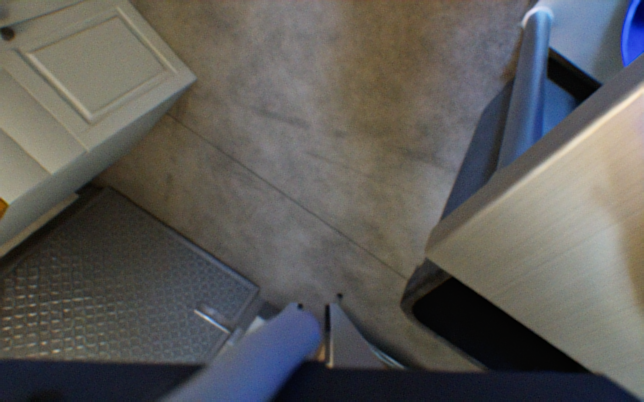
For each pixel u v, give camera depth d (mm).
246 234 2046
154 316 1972
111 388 61
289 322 63
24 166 1079
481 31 1089
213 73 1518
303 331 64
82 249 2006
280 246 1997
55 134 1156
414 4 1113
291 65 1370
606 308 341
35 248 1922
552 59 1064
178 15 1426
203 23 1406
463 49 1133
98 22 1365
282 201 1794
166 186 2062
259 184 1785
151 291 2031
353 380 65
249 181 1799
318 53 1306
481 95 1189
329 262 1923
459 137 1292
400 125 1345
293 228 1876
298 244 1933
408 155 1402
